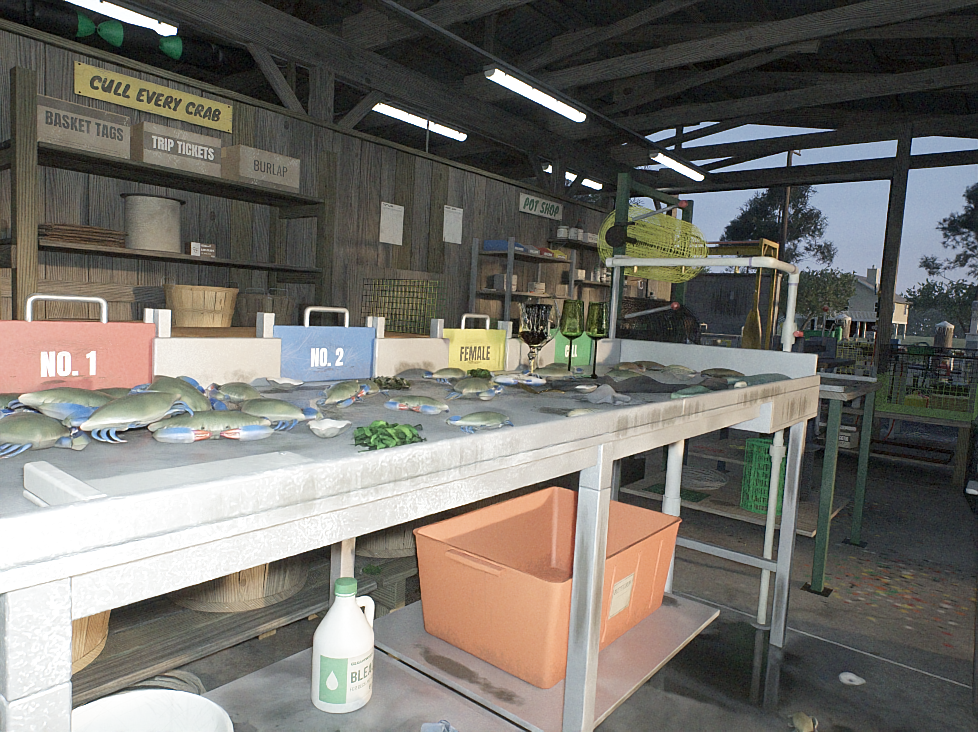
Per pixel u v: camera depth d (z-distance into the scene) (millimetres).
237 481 533
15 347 1017
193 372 1223
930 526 3565
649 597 1648
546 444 885
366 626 1238
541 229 6144
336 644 1194
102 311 1110
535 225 6065
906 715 1790
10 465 655
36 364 1041
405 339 1636
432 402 1107
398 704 1246
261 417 912
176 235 3083
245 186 3220
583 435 959
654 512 1764
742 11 5290
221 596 1572
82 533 446
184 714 850
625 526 1815
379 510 696
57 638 459
